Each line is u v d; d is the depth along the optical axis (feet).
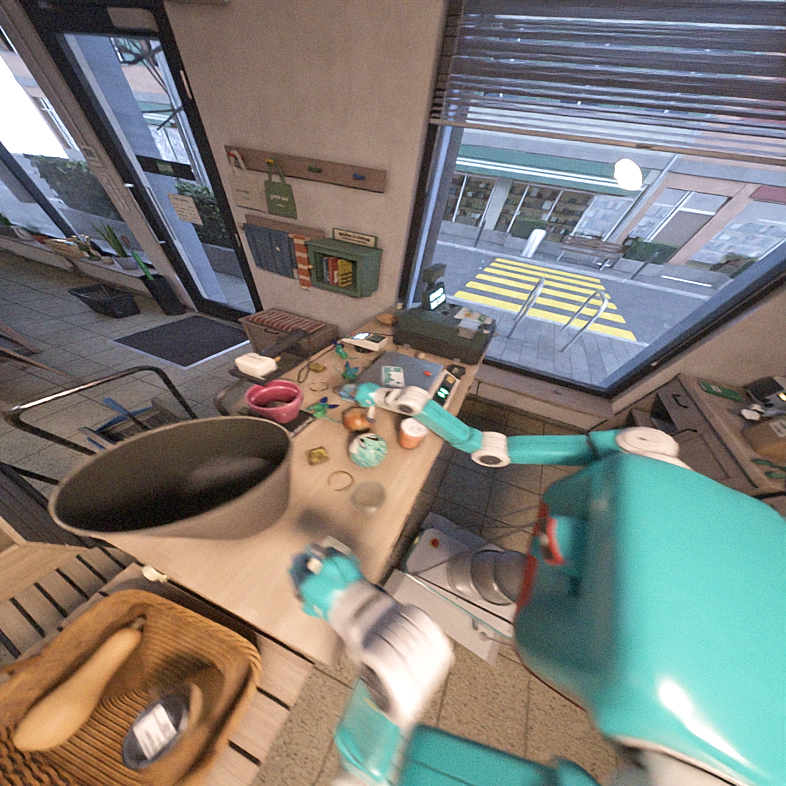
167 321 8.543
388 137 3.840
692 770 0.696
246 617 1.418
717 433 3.629
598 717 0.847
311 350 6.629
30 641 2.716
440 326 3.499
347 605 0.927
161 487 1.470
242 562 1.608
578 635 0.993
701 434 3.857
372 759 0.846
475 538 4.061
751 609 0.912
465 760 0.918
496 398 7.101
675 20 2.504
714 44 2.504
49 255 9.464
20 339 6.190
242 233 6.052
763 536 1.144
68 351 6.763
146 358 6.954
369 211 4.699
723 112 2.763
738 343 4.184
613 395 5.923
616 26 2.632
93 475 1.149
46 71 4.904
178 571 1.533
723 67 2.588
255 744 1.627
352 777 0.957
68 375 5.723
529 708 3.011
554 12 2.703
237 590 1.501
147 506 1.372
